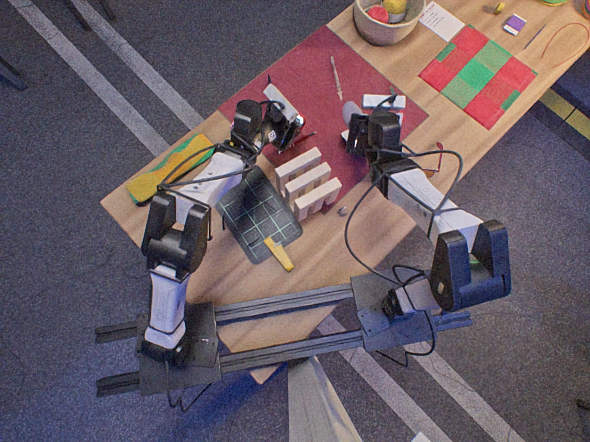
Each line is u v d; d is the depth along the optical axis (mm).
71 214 1660
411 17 1078
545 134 1887
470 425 1499
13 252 1603
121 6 1981
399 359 1555
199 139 941
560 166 1840
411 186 545
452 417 1504
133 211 912
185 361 771
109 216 1665
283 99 693
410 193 509
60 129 1770
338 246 912
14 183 1687
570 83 1979
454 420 1501
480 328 1606
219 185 591
